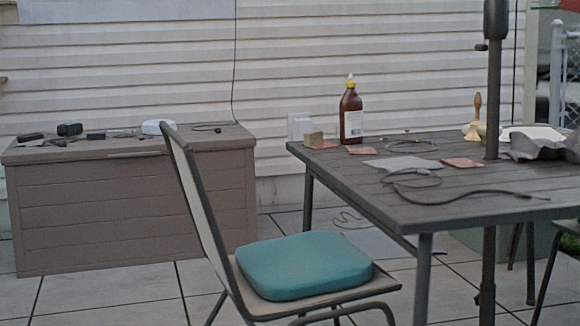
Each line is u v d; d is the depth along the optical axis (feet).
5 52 11.463
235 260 6.765
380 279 6.008
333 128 13.148
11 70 11.552
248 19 12.386
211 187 10.637
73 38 11.665
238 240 10.912
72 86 11.808
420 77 13.413
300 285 5.685
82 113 11.960
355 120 7.296
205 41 12.268
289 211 13.290
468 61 13.593
